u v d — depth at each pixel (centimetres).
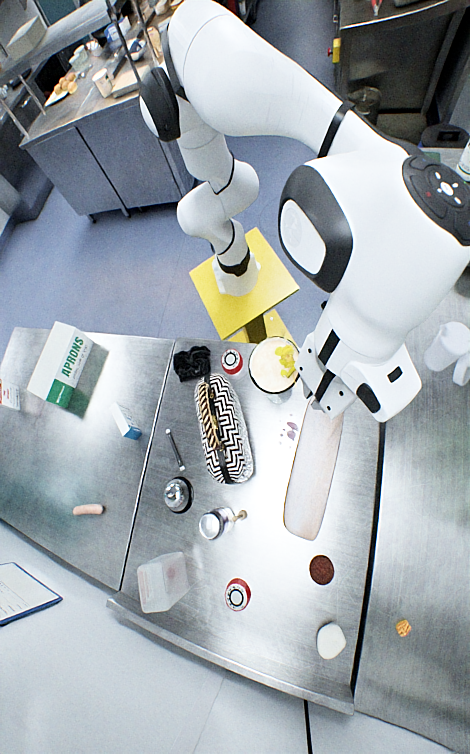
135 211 250.1
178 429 75.2
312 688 46.3
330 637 49.0
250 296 101.2
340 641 48.2
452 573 49.4
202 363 76.5
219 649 53.9
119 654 51.3
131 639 57.4
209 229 74.8
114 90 150.1
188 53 27.8
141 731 35.5
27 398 100.1
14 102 243.8
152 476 73.6
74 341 88.9
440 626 47.3
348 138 27.4
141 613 59.9
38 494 86.4
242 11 278.7
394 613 50.7
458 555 49.9
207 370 76.2
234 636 57.2
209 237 78.1
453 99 125.0
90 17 114.3
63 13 351.2
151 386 84.7
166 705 41.8
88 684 41.2
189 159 58.0
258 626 56.5
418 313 19.8
